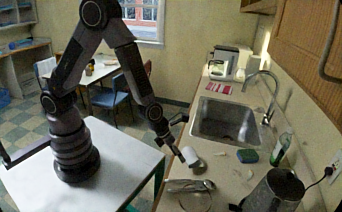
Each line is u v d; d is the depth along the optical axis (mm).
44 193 606
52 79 502
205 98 1376
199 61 2613
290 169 508
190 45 2544
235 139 1214
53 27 3083
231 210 556
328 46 163
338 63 181
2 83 2919
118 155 822
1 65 2702
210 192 658
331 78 176
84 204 593
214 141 929
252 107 1291
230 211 590
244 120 1341
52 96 526
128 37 396
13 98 2927
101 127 1001
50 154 784
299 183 446
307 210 560
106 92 2325
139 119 2633
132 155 828
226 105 1347
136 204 1475
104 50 2997
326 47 165
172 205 604
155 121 473
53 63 2462
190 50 2577
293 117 898
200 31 2416
